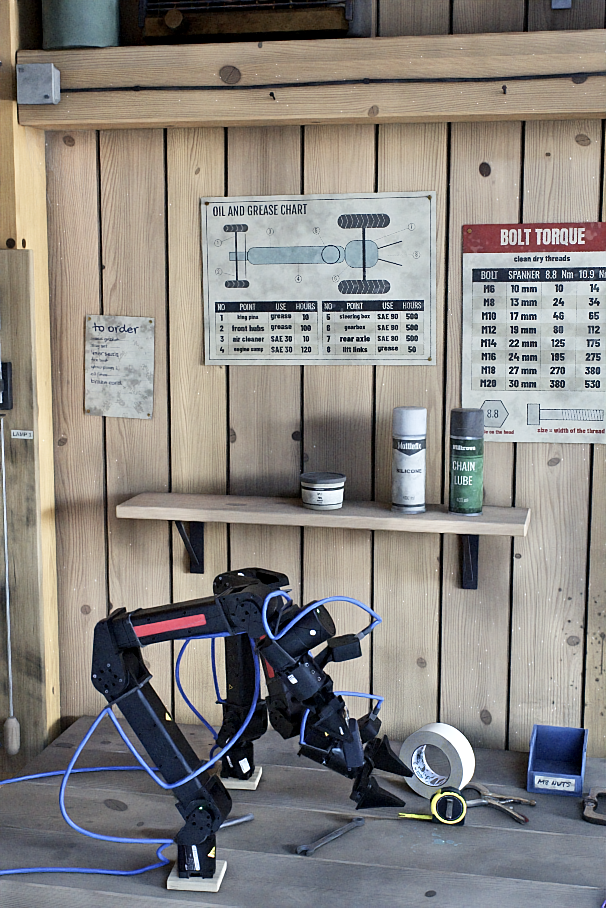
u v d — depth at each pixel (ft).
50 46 8.070
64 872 6.859
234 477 8.750
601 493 8.228
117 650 6.590
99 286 8.769
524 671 8.505
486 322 8.216
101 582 9.080
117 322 8.764
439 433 8.397
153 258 8.656
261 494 8.725
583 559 8.312
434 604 8.571
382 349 8.391
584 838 7.272
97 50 8.070
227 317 8.589
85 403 8.903
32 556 8.581
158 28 8.016
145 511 8.328
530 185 8.048
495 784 8.020
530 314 8.142
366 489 8.558
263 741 8.731
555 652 8.441
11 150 8.277
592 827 7.414
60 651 9.229
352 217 8.309
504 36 7.521
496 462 8.342
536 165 8.022
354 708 8.799
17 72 8.045
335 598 6.350
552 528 8.327
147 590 9.016
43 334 8.765
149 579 9.000
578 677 8.431
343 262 8.361
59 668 9.250
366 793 7.222
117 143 8.596
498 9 7.935
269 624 6.354
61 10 7.990
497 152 8.059
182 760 6.612
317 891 6.657
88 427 8.932
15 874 6.836
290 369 8.555
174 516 8.289
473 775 8.160
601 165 8.010
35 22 8.472
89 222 8.715
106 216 8.686
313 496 8.220
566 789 7.832
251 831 7.355
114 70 8.065
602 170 7.950
